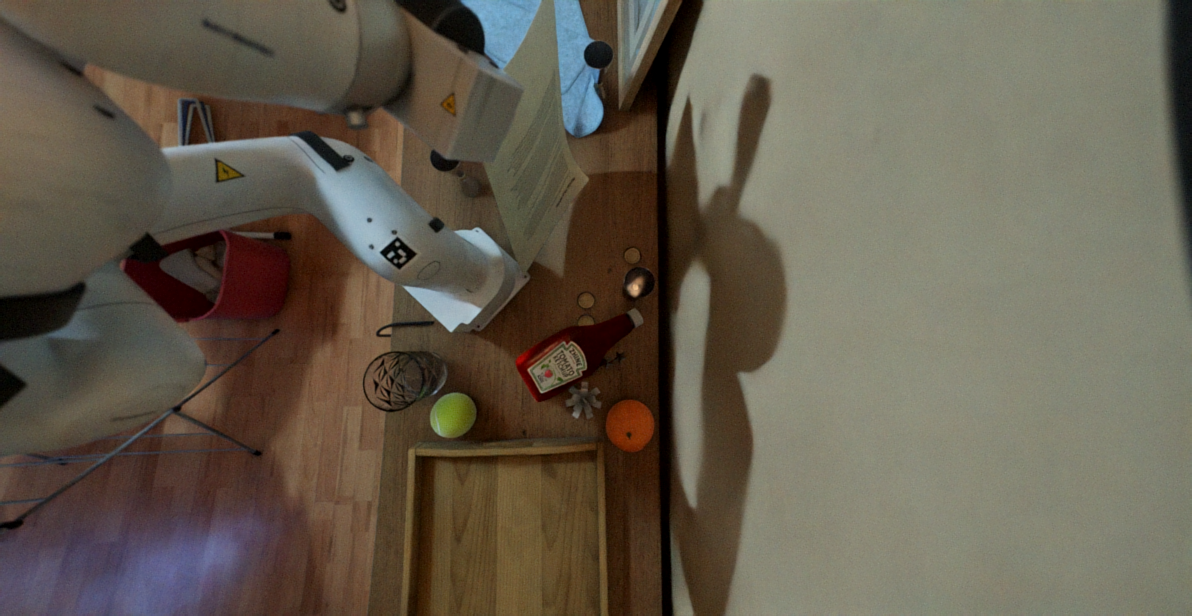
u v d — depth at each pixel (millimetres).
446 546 566
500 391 598
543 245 623
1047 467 102
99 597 1264
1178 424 83
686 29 512
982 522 117
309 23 152
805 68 214
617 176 635
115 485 1297
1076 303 96
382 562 573
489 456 579
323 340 1343
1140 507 88
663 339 666
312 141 343
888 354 151
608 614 565
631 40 592
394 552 574
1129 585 91
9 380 184
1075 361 96
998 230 112
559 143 546
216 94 154
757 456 271
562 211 614
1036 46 106
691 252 468
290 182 337
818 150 199
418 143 642
